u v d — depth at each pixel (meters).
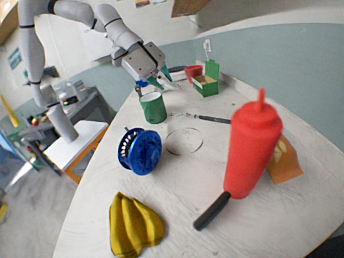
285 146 0.156
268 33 0.252
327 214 0.068
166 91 0.680
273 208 0.126
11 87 0.992
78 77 1.162
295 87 0.219
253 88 0.398
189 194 0.192
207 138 0.310
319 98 0.156
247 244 0.095
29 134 0.810
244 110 0.106
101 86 1.255
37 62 0.286
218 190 0.186
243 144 0.102
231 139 0.121
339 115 0.113
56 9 0.223
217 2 0.443
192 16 0.893
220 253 0.095
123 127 0.429
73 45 0.981
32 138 0.840
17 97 1.096
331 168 0.116
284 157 0.148
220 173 0.216
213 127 0.343
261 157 0.098
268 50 0.278
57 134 1.502
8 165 1.386
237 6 0.329
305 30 0.143
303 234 0.069
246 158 0.106
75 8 0.236
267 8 0.215
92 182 0.236
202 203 0.172
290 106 0.247
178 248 0.112
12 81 0.956
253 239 0.098
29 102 1.183
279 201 0.131
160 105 0.392
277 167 0.151
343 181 0.083
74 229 0.128
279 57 0.246
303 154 0.181
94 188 0.221
